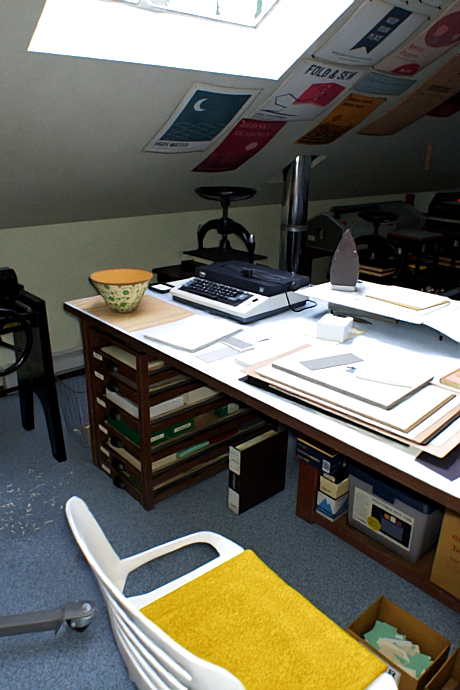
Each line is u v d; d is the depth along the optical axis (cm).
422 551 190.8
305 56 240.3
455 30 259.9
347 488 213.1
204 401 237.2
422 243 370.7
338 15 219.2
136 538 210.9
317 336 191.5
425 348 184.4
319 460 204.2
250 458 219.5
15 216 287.9
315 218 444.3
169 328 194.7
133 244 356.5
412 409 132.7
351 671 102.0
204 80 230.3
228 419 250.5
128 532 214.1
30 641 165.3
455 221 480.4
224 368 165.2
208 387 238.6
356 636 155.2
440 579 180.1
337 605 181.4
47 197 280.8
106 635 168.4
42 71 187.7
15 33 166.2
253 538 212.2
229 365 167.5
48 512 224.3
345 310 218.8
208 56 227.4
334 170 407.0
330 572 195.7
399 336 195.4
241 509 225.2
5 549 203.1
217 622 111.6
